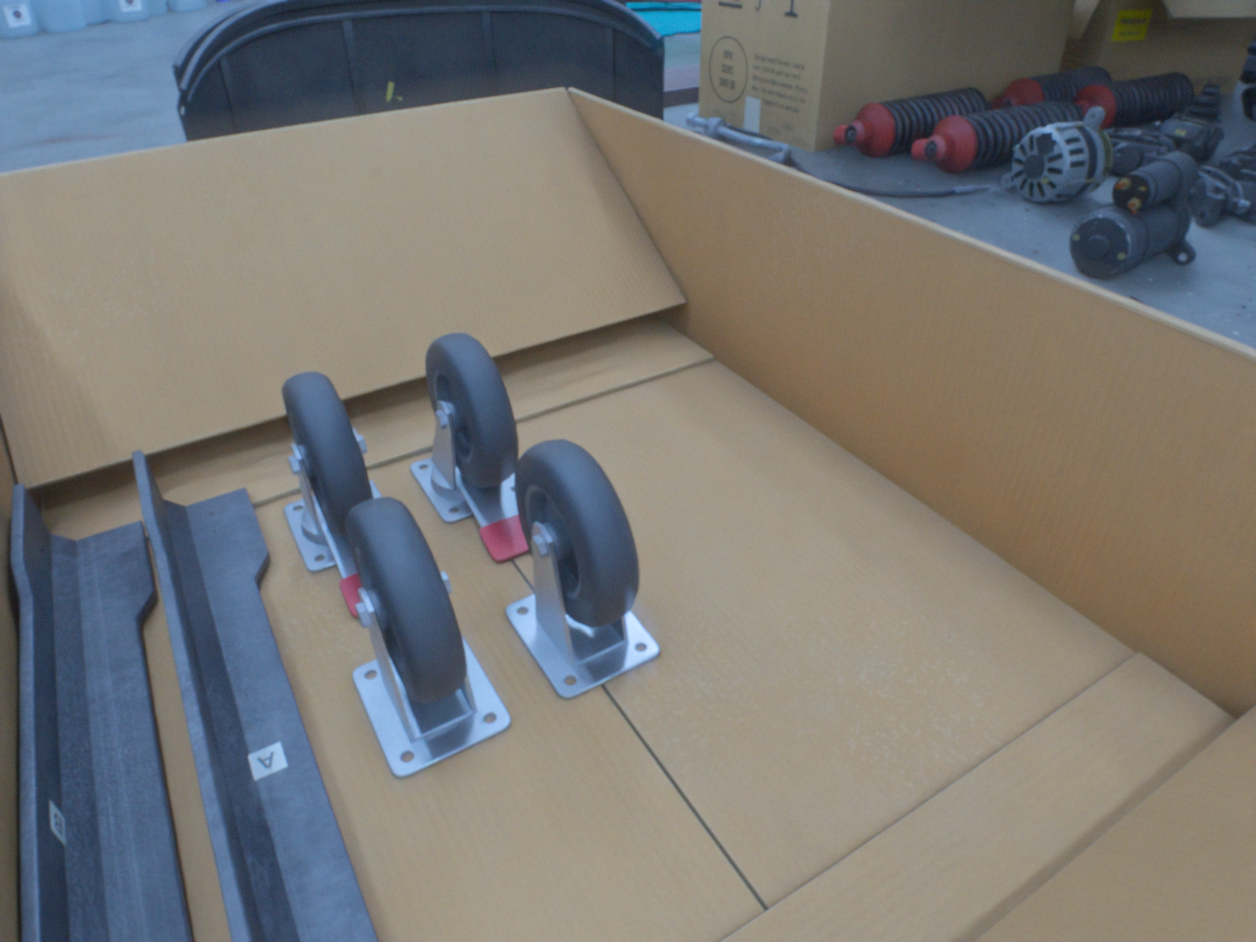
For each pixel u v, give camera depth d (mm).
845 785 492
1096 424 544
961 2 1658
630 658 570
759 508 708
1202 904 362
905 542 670
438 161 917
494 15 1556
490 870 452
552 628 571
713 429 809
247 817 454
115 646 568
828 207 696
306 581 641
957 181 1481
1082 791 478
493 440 612
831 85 1578
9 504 626
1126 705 527
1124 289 1092
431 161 915
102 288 748
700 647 582
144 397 718
